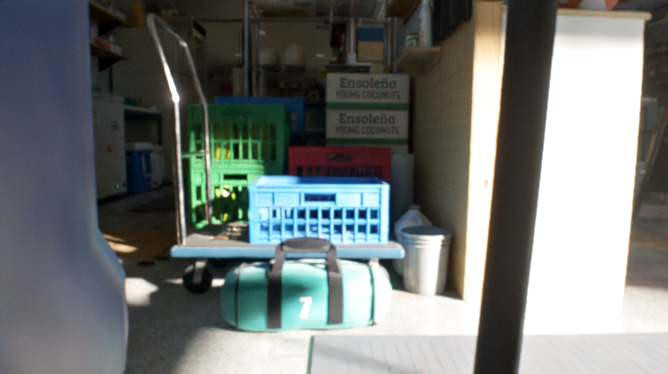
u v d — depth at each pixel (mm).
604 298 1373
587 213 1339
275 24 6458
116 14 4113
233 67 8915
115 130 3417
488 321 202
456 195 1446
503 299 197
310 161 1754
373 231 1555
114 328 117
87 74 136
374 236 1401
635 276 1603
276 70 2802
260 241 1388
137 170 3774
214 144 1754
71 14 110
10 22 79
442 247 1383
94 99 3091
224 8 5874
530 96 186
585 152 1317
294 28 6628
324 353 1009
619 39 1280
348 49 3933
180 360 976
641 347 1030
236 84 8517
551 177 1324
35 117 88
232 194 1812
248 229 1600
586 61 1286
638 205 2749
